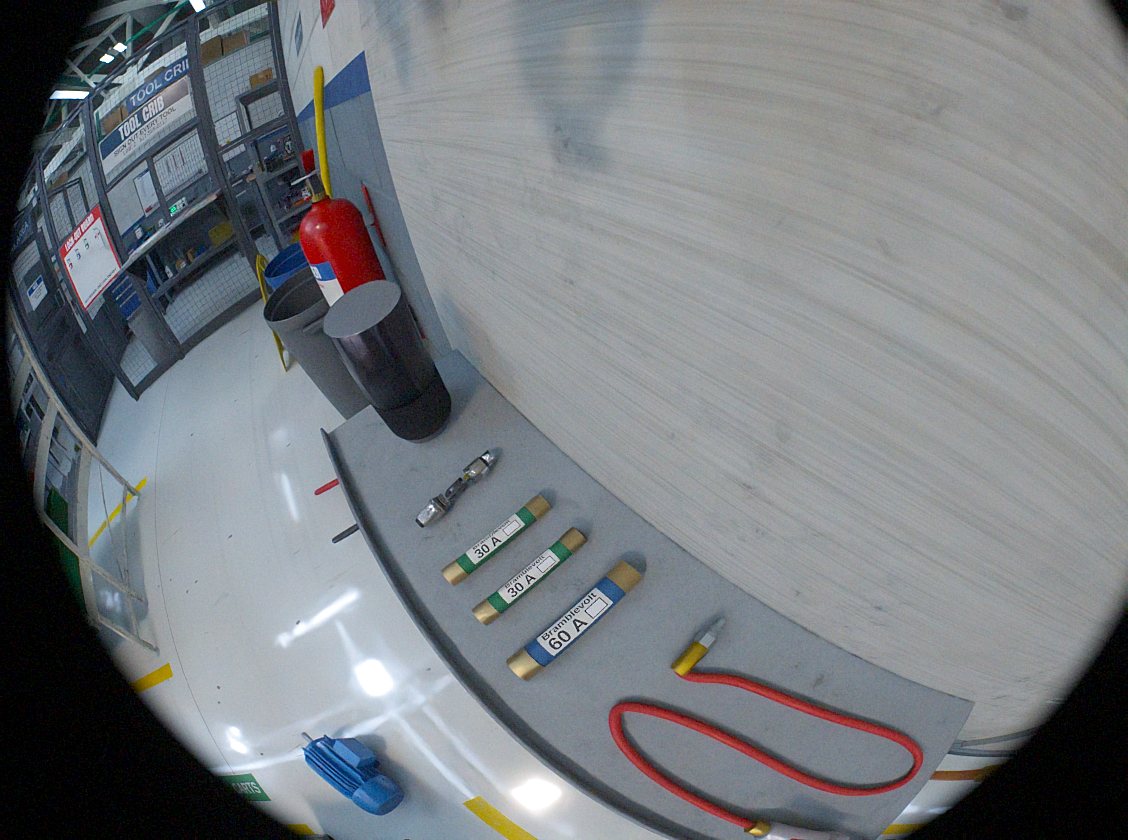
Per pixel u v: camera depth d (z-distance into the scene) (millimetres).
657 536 317
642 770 133
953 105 50
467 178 238
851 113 72
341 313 307
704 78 96
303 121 1381
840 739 118
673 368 182
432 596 265
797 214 100
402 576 277
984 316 66
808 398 129
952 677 97
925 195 68
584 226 176
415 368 347
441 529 322
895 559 123
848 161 80
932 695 110
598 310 204
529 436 413
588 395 270
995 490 73
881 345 97
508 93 162
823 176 88
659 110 114
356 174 671
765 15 72
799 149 89
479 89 177
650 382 203
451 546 308
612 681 209
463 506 344
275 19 1264
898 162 69
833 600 176
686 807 96
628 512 339
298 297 1168
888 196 76
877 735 104
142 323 1294
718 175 113
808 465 145
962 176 57
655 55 102
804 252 104
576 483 366
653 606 263
